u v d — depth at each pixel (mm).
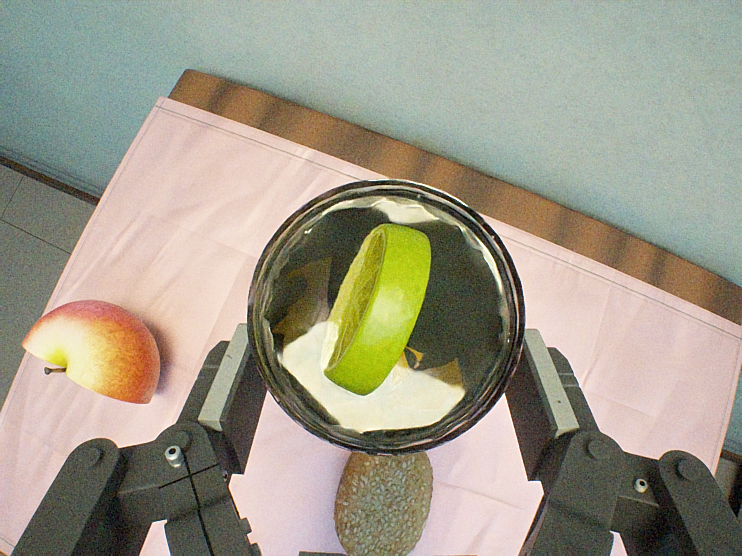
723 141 190
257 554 82
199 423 93
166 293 269
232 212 281
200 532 66
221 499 75
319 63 269
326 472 249
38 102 572
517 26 185
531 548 65
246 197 284
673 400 261
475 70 223
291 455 251
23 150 1020
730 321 273
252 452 251
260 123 297
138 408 254
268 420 255
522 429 109
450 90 247
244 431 106
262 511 244
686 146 206
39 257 1351
